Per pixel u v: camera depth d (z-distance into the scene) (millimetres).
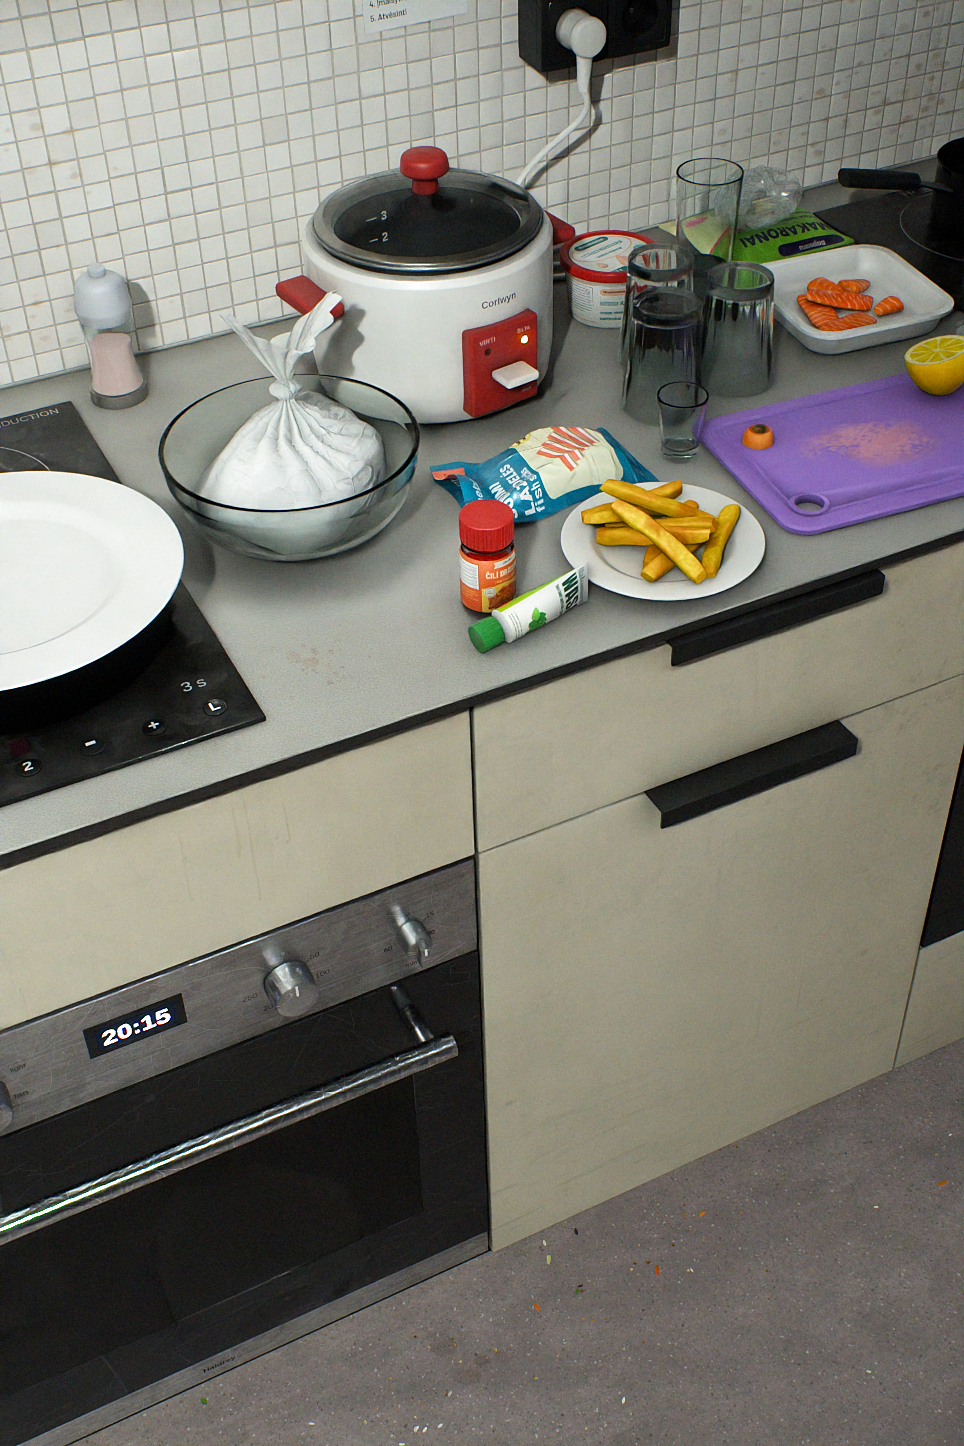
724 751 1448
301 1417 1754
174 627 1296
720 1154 1983
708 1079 1763
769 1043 1777
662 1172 1836
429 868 1363
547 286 1491
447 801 1325
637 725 1375
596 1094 1681
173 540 1275
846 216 1819
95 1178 1328
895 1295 1842
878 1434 1726
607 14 1597
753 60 1756
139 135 1510
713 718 1414
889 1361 1785
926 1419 1736
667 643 1333
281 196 1607
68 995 1262
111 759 1182
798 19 1752
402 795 1298
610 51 1619
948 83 1890
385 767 1271
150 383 1592
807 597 1339
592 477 1424
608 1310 1836
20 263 1530
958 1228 1902
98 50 1451
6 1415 1545
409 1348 1808
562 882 1453
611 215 1791
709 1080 1766
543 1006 1550
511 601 1273
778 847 1570
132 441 1514
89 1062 1316
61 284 1559
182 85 1501
